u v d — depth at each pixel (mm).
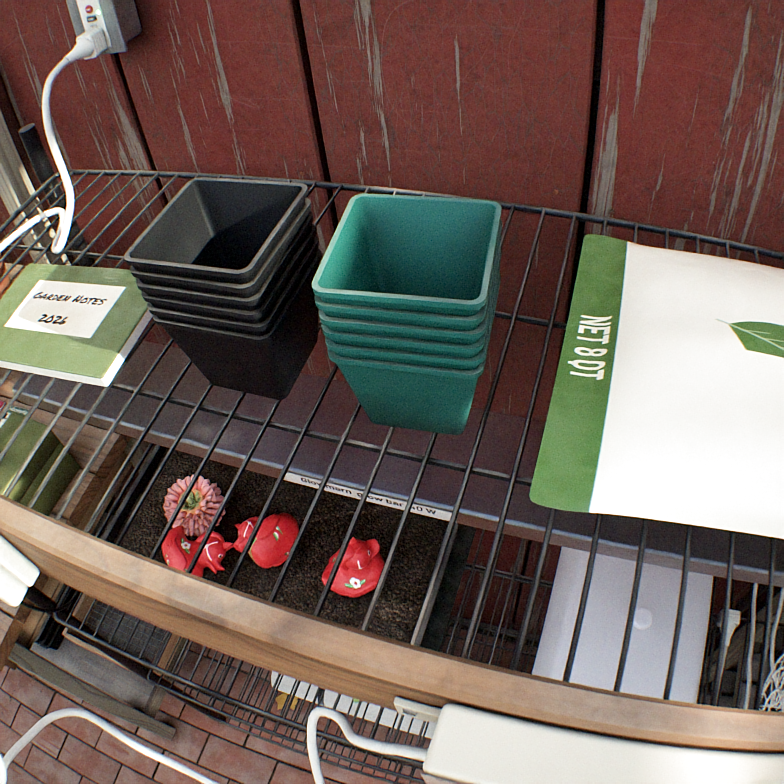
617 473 361
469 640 353
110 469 1170
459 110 608
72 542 312
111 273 580
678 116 533
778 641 1133
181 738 1564
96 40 575
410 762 746
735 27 442
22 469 457
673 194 599
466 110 606
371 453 574
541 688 250
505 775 230
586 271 489
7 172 791
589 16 489
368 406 434
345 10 555
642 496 352
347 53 593
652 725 232
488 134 619
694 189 585
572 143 596
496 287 401
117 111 732
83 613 1567
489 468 554
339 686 311
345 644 270
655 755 226
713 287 424
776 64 451
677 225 624
